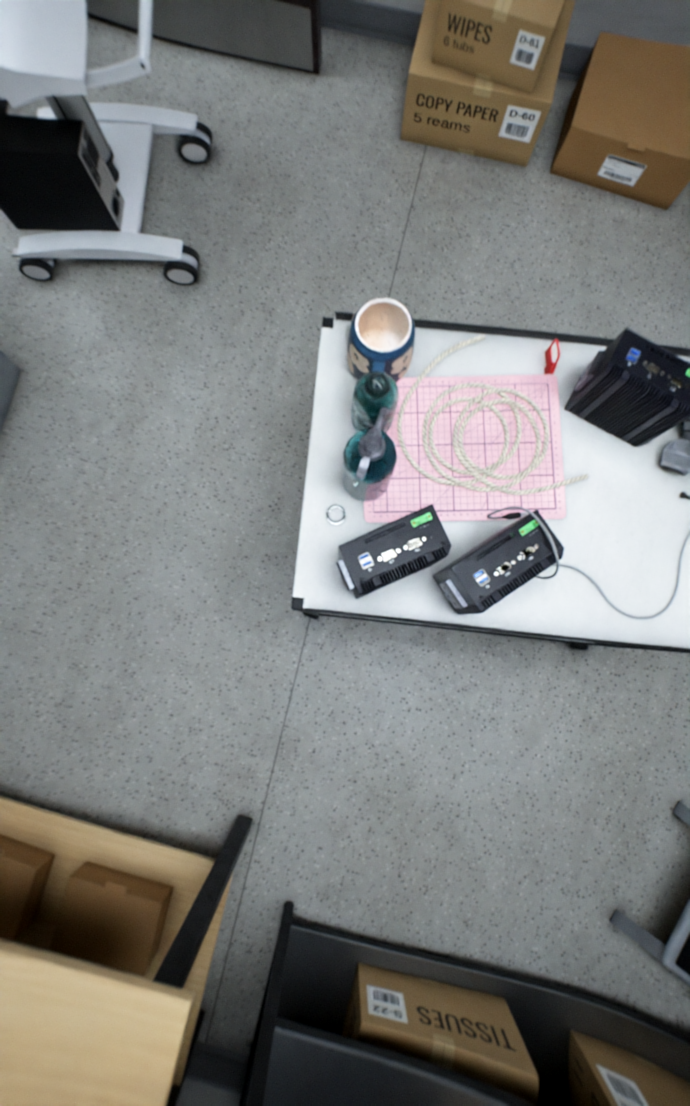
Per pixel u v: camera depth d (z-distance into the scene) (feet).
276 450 6.007
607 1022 4.890
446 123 6.096
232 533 5.897
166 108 6.525
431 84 5.682
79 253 5.773
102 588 5.828
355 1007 4.520
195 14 6.227
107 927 4.350
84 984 2.644
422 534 2.480
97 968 2.700
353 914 5.433
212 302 6.214
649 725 5.649
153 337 6.165
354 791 5.576
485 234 6.311
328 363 3.096
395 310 2.848
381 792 5.575
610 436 3.042
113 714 5.671
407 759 5.613
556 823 5.534
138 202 5.793
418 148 6.449
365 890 5.461
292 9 5.906
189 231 6.321
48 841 4.742
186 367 6.122
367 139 6.464
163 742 5.637
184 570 5.849
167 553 5.872
